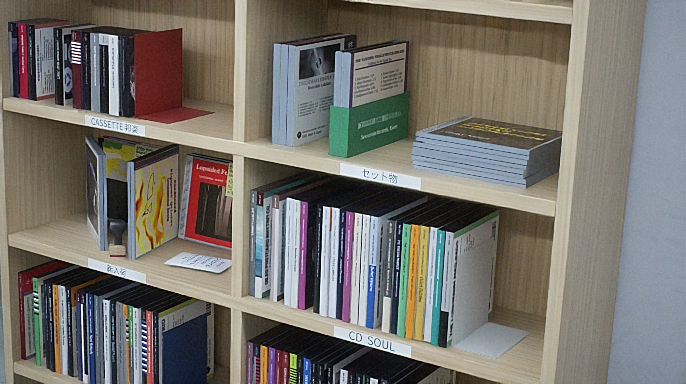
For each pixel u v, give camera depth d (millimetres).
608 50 1260
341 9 1569
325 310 1465
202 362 1734
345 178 1621
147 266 1628
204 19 1698
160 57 1609
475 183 1314
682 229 1392
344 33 1547
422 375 1459
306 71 1448
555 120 1436
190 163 1736
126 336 1671
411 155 1371
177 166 1731
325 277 1454
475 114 1493
